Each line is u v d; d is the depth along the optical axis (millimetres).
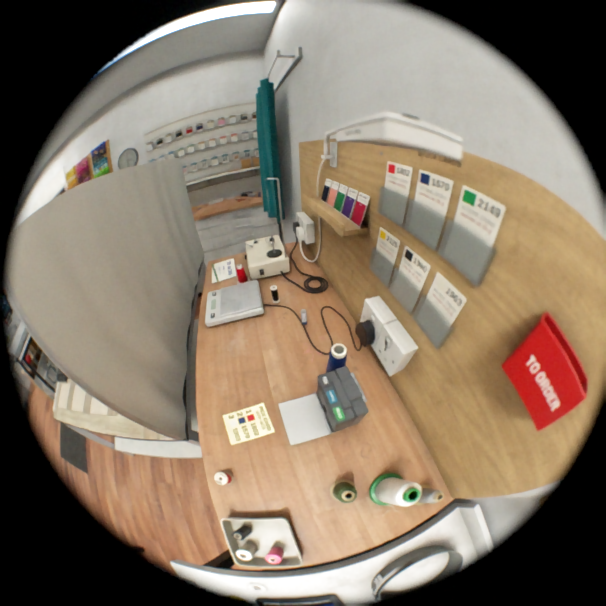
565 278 61
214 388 419
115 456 608
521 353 102
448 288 224
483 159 112
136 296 372
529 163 72
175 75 622
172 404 400
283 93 705
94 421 306
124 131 784
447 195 181
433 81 115
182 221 806
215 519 530
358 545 142
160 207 546
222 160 1545
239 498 228
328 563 126
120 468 549
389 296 375
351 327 557
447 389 245
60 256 115
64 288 127
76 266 161
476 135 120
